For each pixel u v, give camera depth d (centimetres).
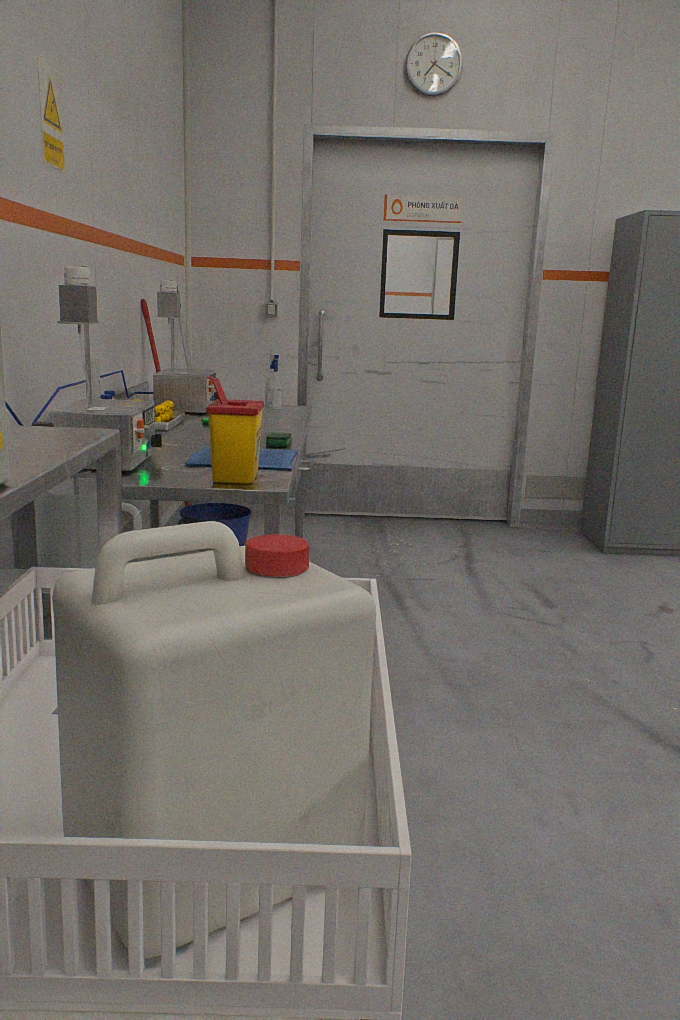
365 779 73.0
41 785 87.3
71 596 67.2
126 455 206.6
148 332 376.6
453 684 294.2
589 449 492.9
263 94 454.8
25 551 244.2
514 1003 160.8
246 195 467.1
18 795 85.5
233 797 64.6
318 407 506.9
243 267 476.2
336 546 457.2
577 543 481.3
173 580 69.6
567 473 504.2
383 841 73.9
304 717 66.9
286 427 295.4
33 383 245.9
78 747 67.9
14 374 231.4
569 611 370.9
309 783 68.8
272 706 64.8
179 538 66.4
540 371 489.7
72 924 59.4
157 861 58.2
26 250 237.4
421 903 186.1
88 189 292.7
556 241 472.2
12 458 94.2
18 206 230.4
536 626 351.6
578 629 350.1
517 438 499.8
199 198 467.6
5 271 223.1
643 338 434.0
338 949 66.7
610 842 210.2
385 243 483.6
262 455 237.0
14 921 68.6
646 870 200.3
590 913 185.3
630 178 464.2
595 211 468.4
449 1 443.8
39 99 244.3
